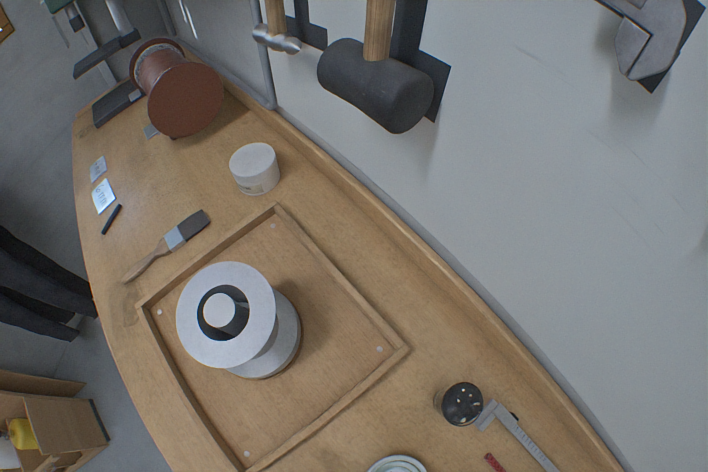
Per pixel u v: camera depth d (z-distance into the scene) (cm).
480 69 17.3
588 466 30.8
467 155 24.4
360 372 39.4
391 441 35.6
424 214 36.5
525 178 20.6
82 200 53.3
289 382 38.6
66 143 78.3
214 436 33.0
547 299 26.0
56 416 73.9
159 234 49.1
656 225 12.0
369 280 46.0
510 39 13.6
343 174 48.5
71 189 91.4
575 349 25.5
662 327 14.0
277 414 36.5
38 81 51.4
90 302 96.2
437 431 36.1
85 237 48.7
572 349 25.9
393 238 48.0
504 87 16.8
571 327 24.6
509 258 28.0
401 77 18.6
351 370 39.5
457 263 40.5
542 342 30.3
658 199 11.1
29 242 78.9
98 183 55.5
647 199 11.9
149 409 35.6
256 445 34.4
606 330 20.3
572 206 18.0
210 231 49.4
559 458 32.4
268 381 38.5
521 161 19.9
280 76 41.7
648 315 15.2
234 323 28.9
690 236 9.7
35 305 78.8
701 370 10.5
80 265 113.7
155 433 34.0
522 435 34.2
